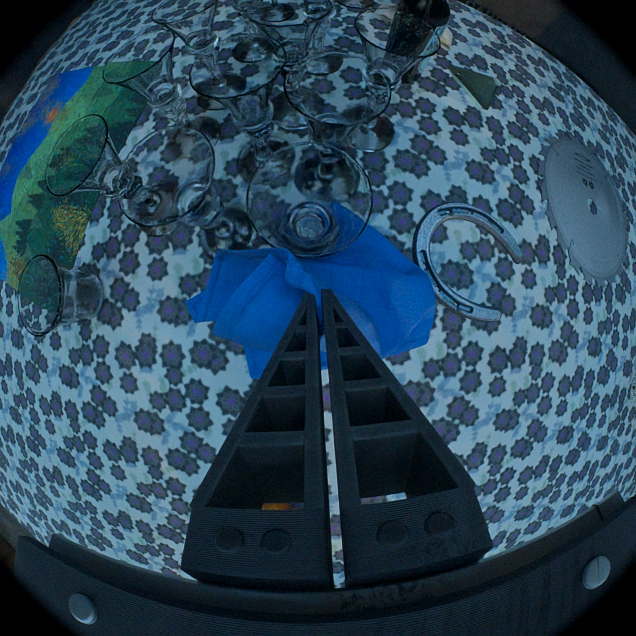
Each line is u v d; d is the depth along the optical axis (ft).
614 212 1.038
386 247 0.998
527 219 1.035
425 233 1.002
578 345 1.062
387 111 1.007
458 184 1.024
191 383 1.029
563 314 1.054
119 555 1.054
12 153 0.946
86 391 1.020
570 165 1.023
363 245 0.963
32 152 0.956
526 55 1.001
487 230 1.024
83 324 1.010
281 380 0.266
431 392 1.049
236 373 1.031
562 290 1.050
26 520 1.037
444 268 1.034
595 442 1.090
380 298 0.976
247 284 0.427
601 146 1.031
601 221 1.037
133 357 1.020
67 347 1.011
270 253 0.476
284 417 0.235
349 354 0.265
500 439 1.066
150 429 1.032
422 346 1.042
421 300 0.942
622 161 1.038
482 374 1.052
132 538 1.050
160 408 1.030
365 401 0.229
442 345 1.044
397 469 0.201
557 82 1.011
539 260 1.042
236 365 1.030
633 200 1.048
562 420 1.074
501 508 1.083
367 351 0.265
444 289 1.012
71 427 1.024
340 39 0.987
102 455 1.031
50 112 0.948
